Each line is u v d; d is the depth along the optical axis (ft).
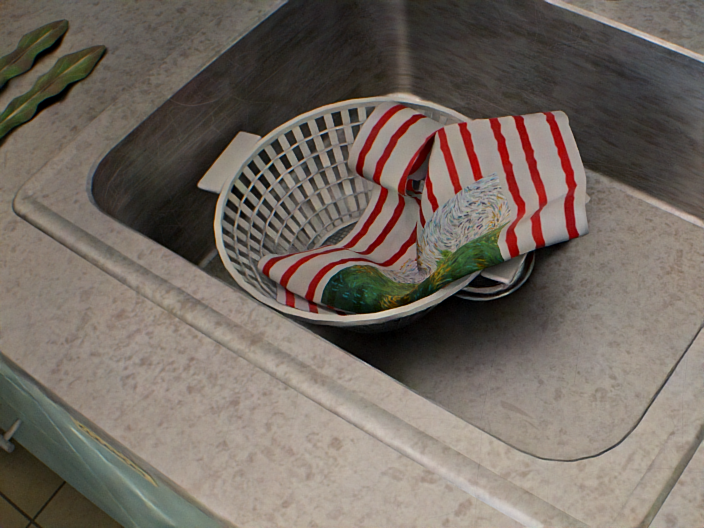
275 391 1.938
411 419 1.908
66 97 2.388
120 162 2.336
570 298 2.774
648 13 2.590
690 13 2.599
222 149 2.663
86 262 2.094
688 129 2.704
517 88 2.930
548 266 2.830
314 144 3.029
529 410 2.583
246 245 2.837
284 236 2.735
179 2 2.603
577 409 2.591
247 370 1.960
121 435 1.870
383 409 1.917
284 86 2.772
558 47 2.725
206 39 2.495
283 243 2.723
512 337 2.699
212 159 2.645
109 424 1.881
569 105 2.873
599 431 2.559
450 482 1.851
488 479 1.843
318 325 2.697
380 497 1.829
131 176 2.394
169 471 1.835
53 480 5.030
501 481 1.845
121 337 1.991
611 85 2.731
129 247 2.109
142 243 2.116
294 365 1.956
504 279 2.408
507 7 2.706
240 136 2.642
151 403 1.911
